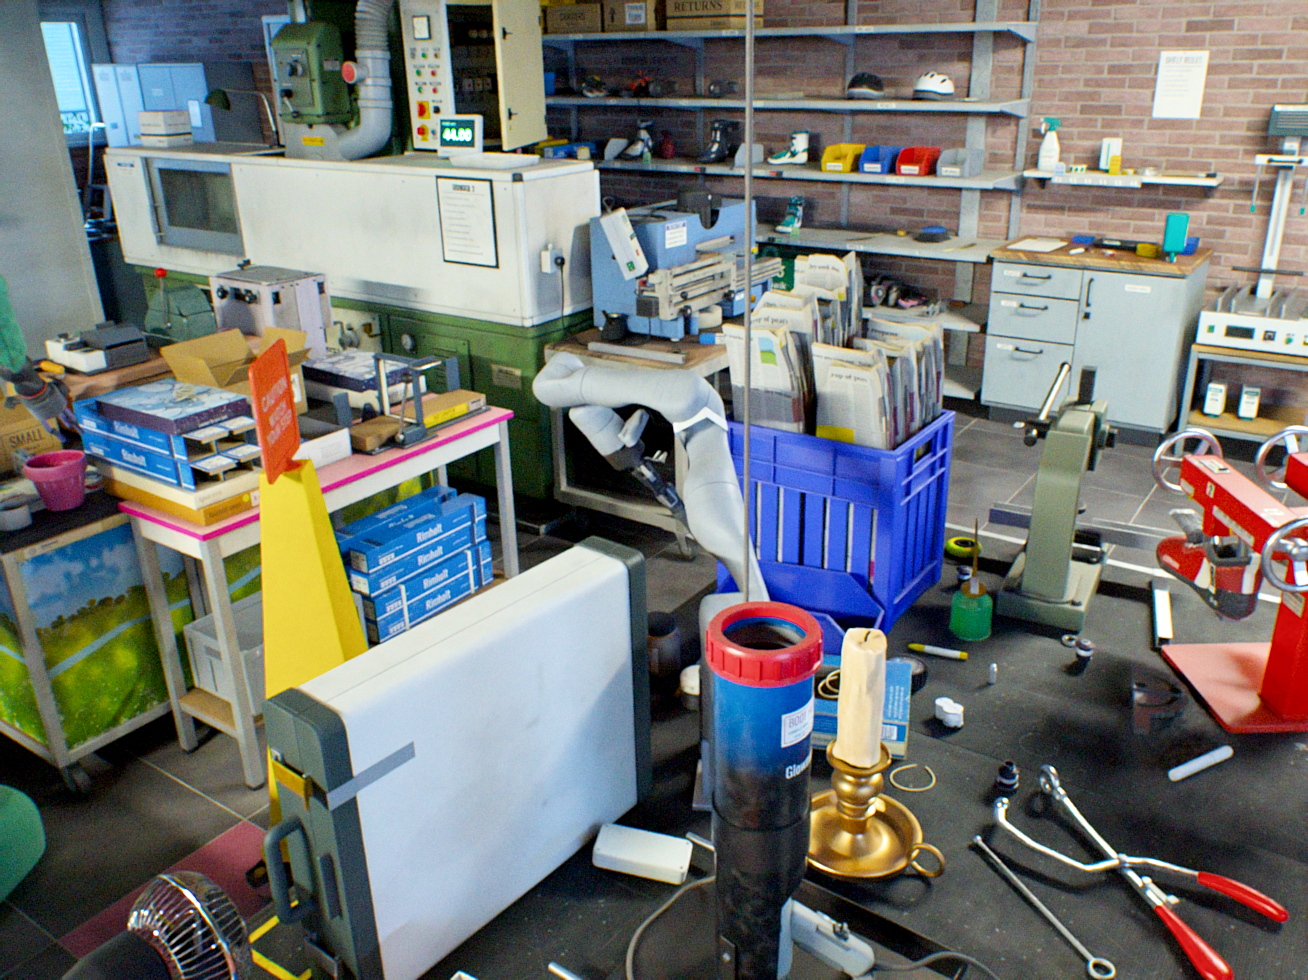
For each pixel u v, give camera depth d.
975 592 2.062
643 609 1.563
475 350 4.504
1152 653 2.070
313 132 4.978
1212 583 1.877
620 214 4.016
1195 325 5.369
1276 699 1.859
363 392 3.531
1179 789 1.696
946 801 1.679
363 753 1.208
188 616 3.119
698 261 4.367
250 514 2.773
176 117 5.471
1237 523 1.806
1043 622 2.173
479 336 4.465
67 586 2.805
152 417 2.656
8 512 2.689
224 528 2.710
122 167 5.448
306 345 3.949
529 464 4.538
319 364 3.695
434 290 4.462
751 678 1.132
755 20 6.087
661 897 1.501
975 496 4.799
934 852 1.503
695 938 1.410
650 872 1.520
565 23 6.522
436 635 1.336
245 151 5.165
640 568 1.535
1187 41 5.109
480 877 1.414
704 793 1.689
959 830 1.617
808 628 1.173
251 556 3.258
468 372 4.552
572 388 1.964
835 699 1.940
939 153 5.936
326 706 1.190
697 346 4.193
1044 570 2.162
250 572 3.266
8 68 5.840
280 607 2.392
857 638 1.465
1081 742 1.814
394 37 4.835
